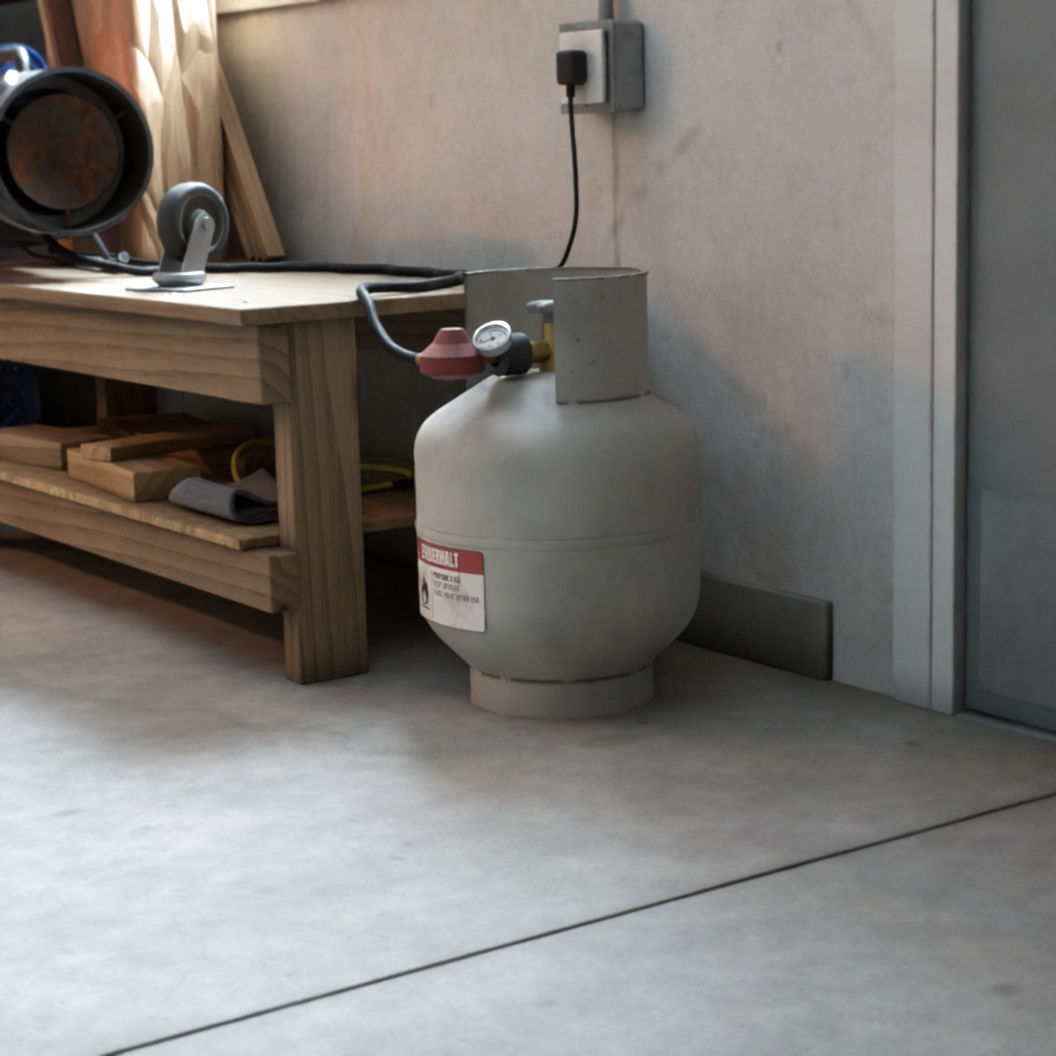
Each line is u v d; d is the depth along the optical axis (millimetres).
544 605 2224
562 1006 1544
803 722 2265
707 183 2506
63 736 2287
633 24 2554
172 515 2622
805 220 2379
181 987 1597
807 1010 1525
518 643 2245
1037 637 2180
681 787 2052
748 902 1742
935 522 2256
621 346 2256
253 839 1932
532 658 2258
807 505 2434
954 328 2201
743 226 2464
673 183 2557
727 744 2191
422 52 2961
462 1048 1477
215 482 2668
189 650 2661
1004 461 2189
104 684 2504
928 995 1546
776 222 2418
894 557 2310
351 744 2228
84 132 2902
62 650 2679
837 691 2386
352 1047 1484
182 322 2520
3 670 2585
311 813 2003
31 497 2965
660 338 2613
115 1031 1521
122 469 2748
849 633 2403
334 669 2495
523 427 2217
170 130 3197
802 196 2378
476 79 2864
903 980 1574
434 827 1952
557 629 2229
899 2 2205
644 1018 1519
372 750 2204
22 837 1955
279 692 2446
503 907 1745
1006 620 2212
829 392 2381
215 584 2534
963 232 2189
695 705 2344
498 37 2811
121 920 1739
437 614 2298
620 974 1600
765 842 1887
